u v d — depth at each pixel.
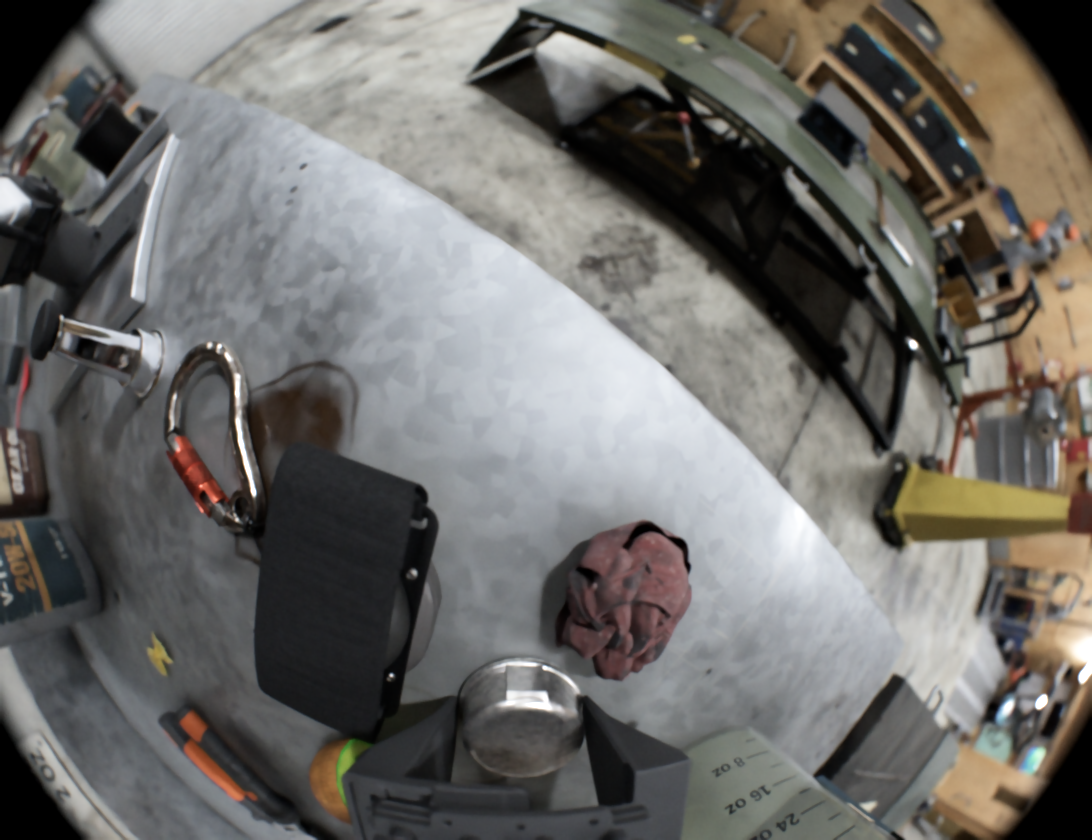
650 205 1.180
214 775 0.092
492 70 1.185
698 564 0.163
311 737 0.131
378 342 0.156
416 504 0.125
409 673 0.144
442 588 0.150
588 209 1.148
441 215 0.164
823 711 0.166
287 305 0.152
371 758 0.075
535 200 1.130
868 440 1.222
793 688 0.164
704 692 0.158
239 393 0.132
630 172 1.128
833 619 0.171
